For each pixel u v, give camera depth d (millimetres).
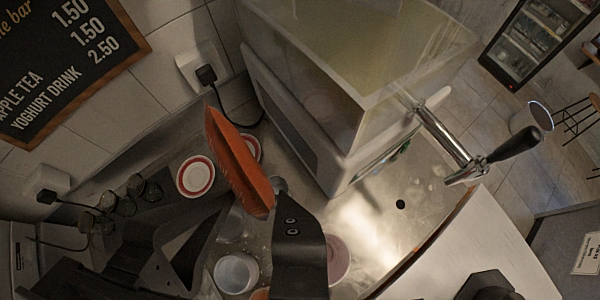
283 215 91
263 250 422
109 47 248
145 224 70
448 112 1597
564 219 854
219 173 497
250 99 584
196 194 462
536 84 1666
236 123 542
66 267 51
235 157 96
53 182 292
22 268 208
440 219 426
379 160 388
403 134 319
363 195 461
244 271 393
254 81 430
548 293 301
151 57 326
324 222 441
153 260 65
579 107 1283
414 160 489
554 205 1178
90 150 364
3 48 124
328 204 457
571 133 1460
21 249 224
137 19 255
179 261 94
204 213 105
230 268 394
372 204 452
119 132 393
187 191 468
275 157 508
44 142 263
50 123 244
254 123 550
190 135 542
